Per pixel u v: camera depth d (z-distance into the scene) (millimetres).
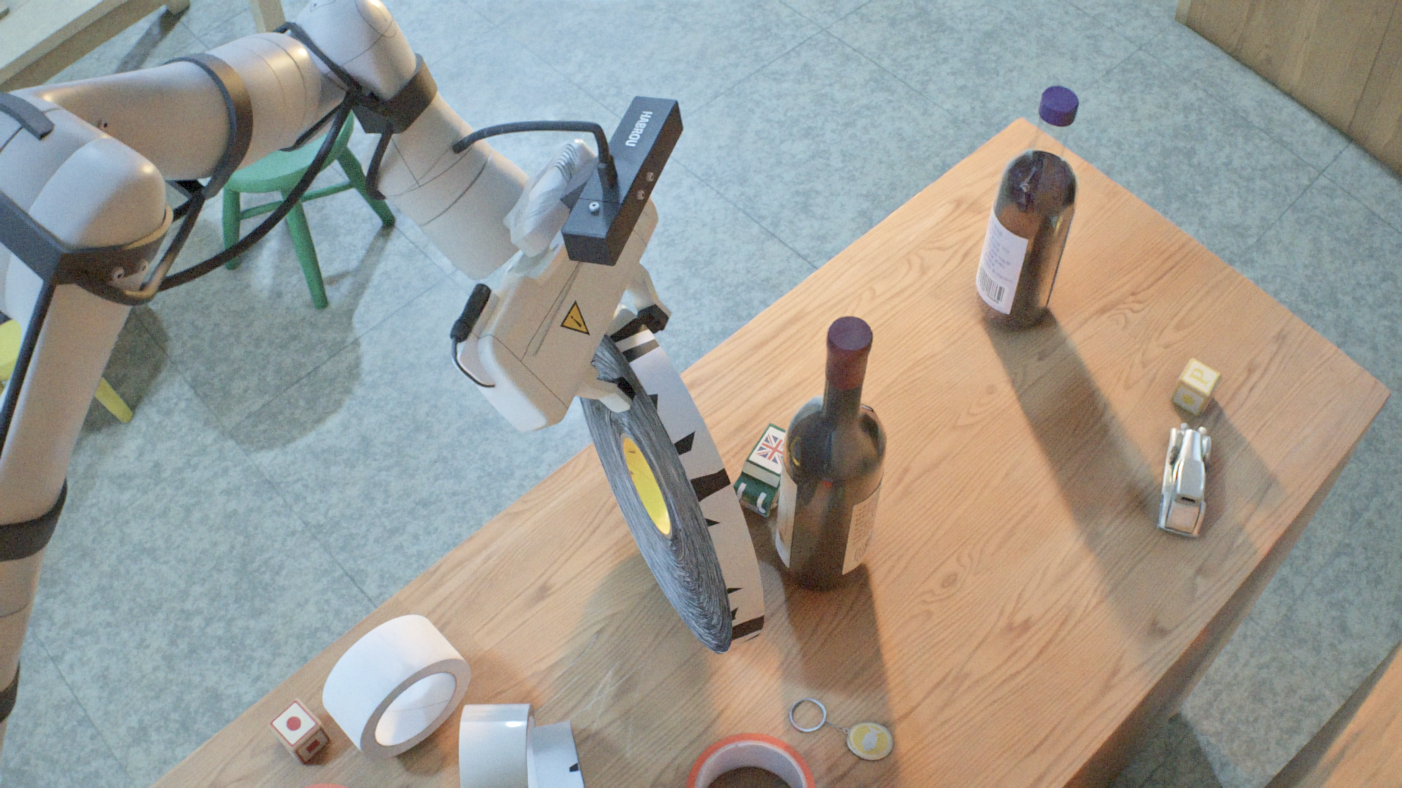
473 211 880
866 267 1356
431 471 2112
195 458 2117
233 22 2715
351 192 2435
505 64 2624
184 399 2180
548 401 900
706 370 1285
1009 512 1204
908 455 1236
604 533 1188
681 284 2321
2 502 581
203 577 1999
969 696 1107
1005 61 2650
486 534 1186
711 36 2673
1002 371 1289
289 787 1051
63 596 1970
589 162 868
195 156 690
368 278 2323
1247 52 2656
